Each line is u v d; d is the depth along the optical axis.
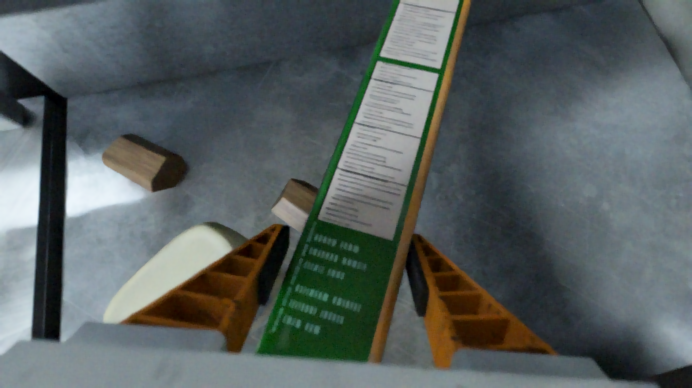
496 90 0.361
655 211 0.321
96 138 0.346
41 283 0.311
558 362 0.060
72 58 0.315
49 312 0.313
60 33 0.290
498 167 0.335
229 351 0.068
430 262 0.100
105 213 0.323
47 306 0.313
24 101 0.359
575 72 0.367
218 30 0.320
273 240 0.103
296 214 0.295
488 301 0.081
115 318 0.157
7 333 0.292
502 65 0.370
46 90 0.376
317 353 0.088
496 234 0.315
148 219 0.321
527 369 0.058
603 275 0.304
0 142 0.345
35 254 0.312
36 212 0.323
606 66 0.369
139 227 0.318
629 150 0.340
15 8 0.268
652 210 0.322
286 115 0.353
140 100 0.359
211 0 0.291
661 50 0.375
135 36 0.307
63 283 0.304
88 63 0.324
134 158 0.311
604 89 0.361
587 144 0.342
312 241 0.101
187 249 0.167
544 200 0.325
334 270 0.097
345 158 0.113
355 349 0.089
